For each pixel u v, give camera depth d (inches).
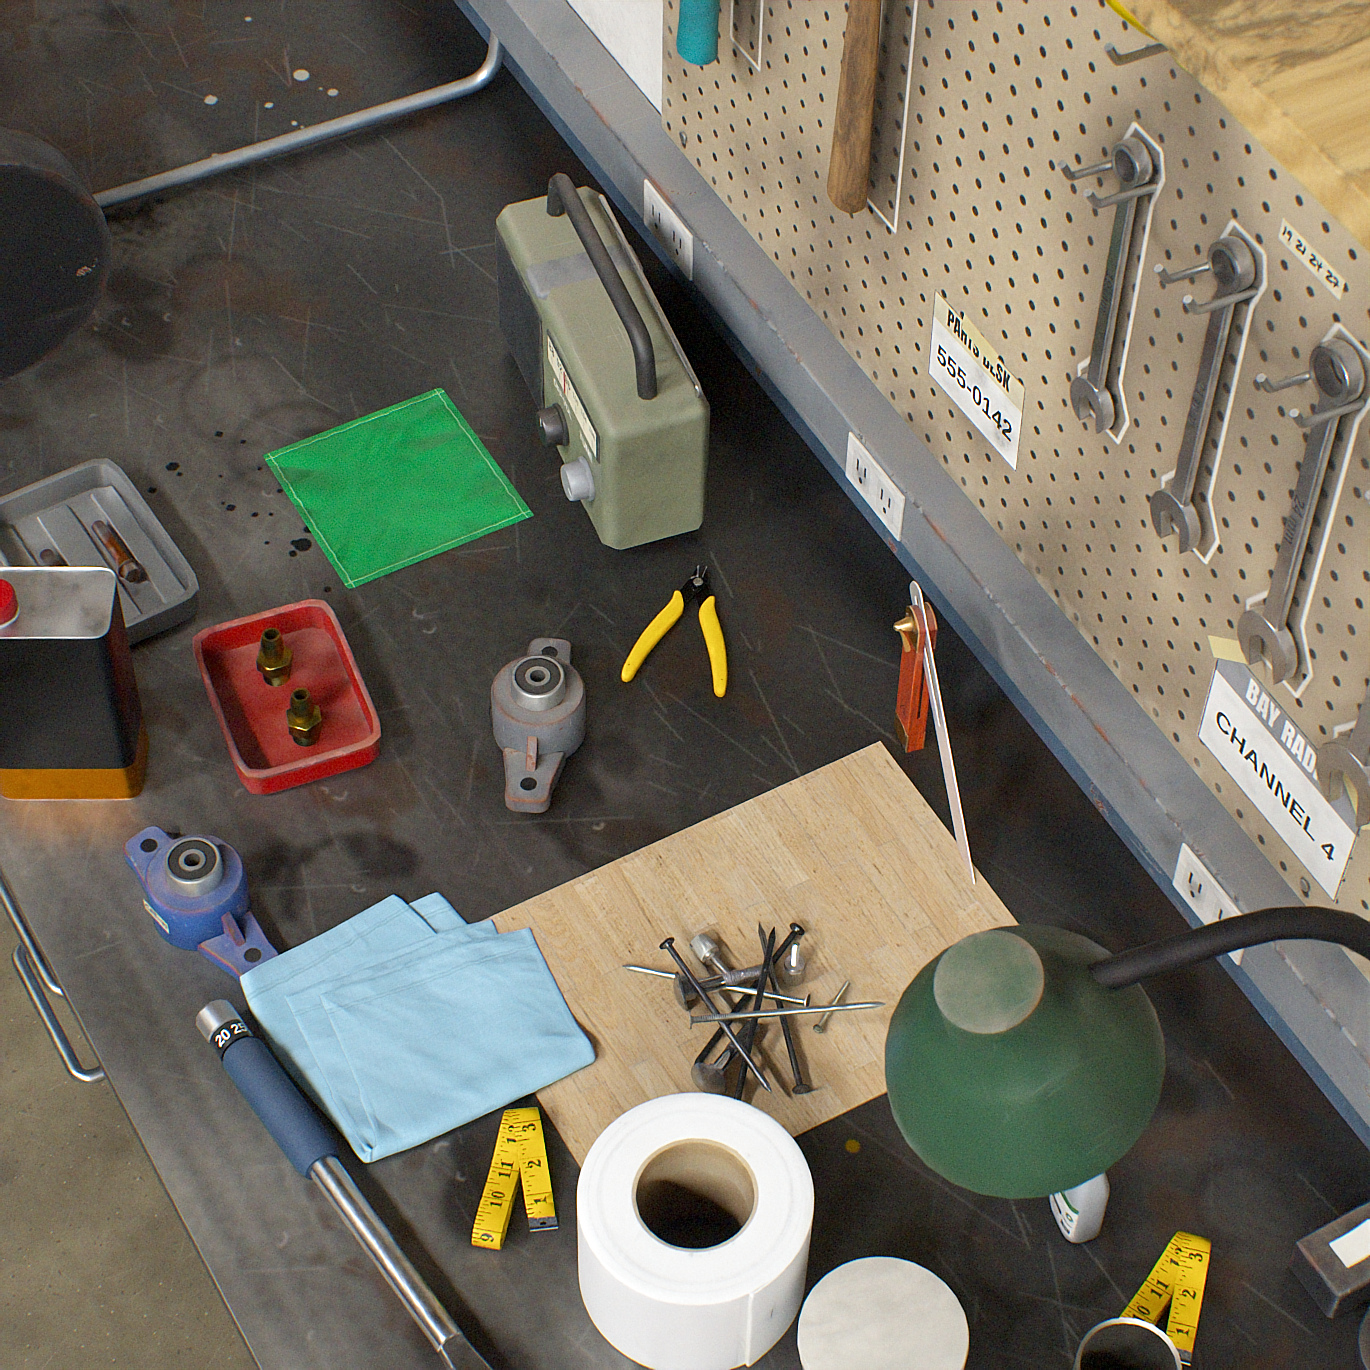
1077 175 74.82
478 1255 81.39
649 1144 78.74
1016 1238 82.05
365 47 111.92
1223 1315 80.77
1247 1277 81.48
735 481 98.94
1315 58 52.90
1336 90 52.39
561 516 97.83
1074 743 88.40
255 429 99.91
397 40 112.20
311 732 91.03
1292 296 71.38
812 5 87.81
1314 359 70.39
